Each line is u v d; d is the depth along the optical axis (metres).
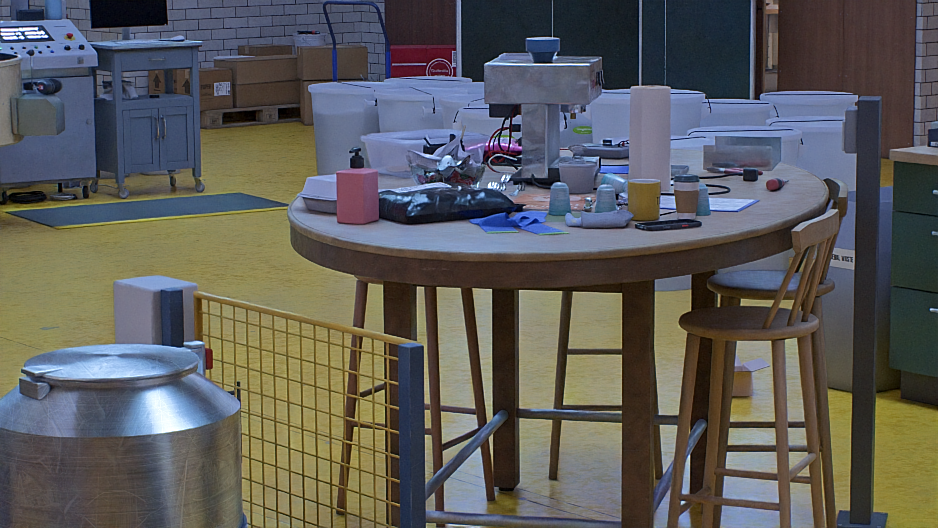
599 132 11.910
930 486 7.044
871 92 15.710
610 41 15.997
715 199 6.000
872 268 6.473
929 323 8.040
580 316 9.919
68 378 3.530
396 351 5.755
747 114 12.315
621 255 5.235
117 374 3.541
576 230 5.494
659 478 7.142
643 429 5.638
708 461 6.135
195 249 11.884
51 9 14.013
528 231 5.484
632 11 16.068
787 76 16.287
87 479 3.482
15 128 12.312
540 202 5.960
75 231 12.557
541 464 7.353
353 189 5.615
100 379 3.522
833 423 7.888
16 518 3.540
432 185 5.773
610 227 5.518
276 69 18.386
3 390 8.519
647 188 5.620
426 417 8.026
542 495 6.974
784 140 10.858
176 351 3.714
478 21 15.373
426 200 5.626
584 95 6.256
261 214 13.171
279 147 16.668
